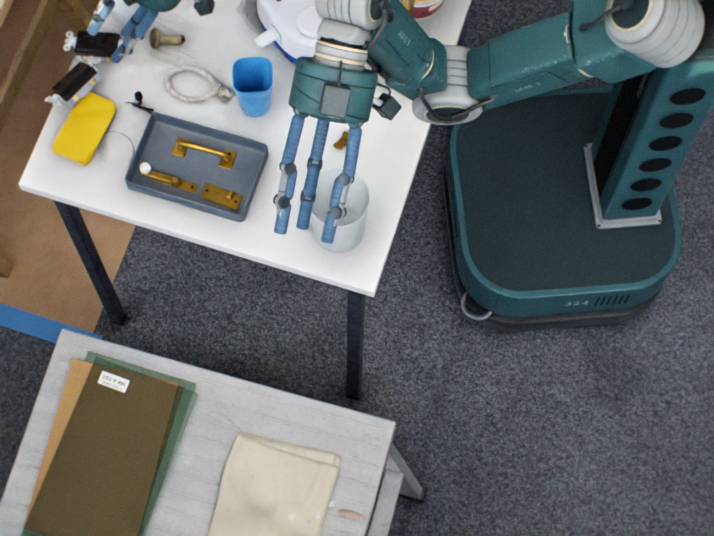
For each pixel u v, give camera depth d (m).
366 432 2.348
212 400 2.366
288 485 2.310
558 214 2.754
